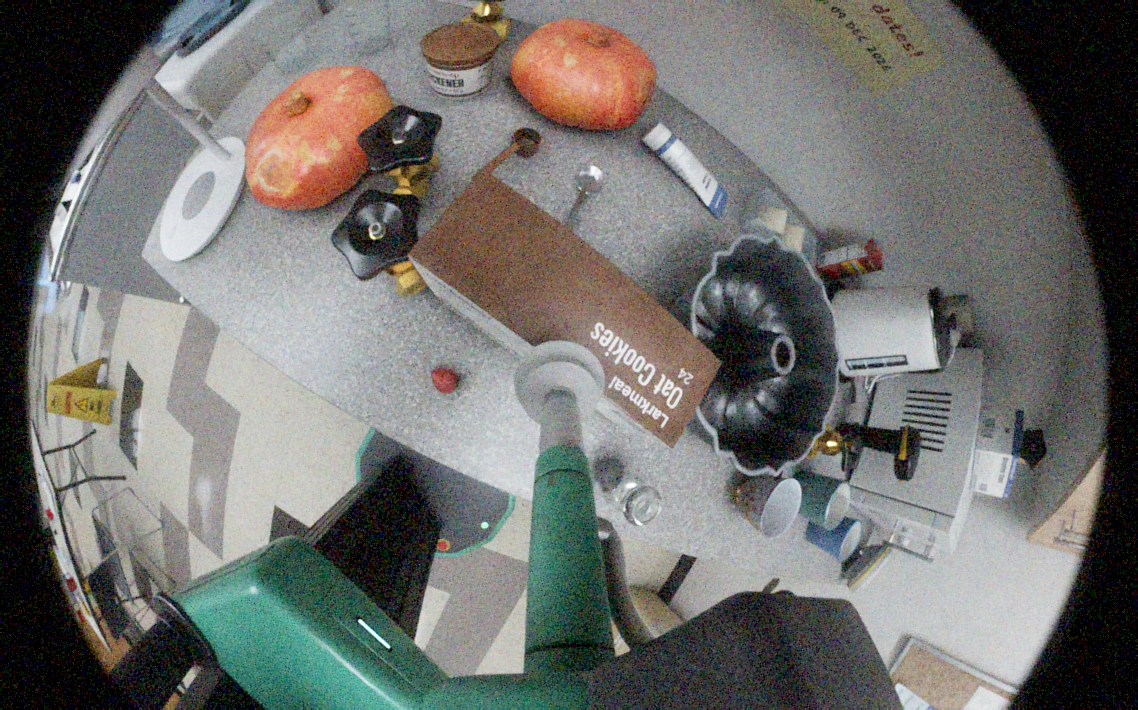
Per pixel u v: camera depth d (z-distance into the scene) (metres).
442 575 1.179
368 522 0.541
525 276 0.168
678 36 0.245
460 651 1.208
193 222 0.182
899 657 0.343
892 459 0.399
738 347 0.320
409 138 0.192
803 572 0.477
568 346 0.145
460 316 0.276
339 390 0.274
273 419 0.970
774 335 0.289
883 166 0.236
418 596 0.564
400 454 0.887
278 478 0.980
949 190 0.167
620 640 1.143
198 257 0.204
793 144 0.318
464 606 1.207
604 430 0.345
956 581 0.314
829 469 0.467
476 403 0.310
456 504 0.943
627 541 1.382
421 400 0.297
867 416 0.502
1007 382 0.252
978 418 0.240
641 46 0.285
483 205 0.160
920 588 0.422
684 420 0.197
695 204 0.362
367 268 0.190
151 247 0.162
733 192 0.379
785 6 0.125
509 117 0.297
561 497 0.077
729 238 0.378
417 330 0.292
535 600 0.054
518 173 0.306
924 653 0.276
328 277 0.263
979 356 0.252
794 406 0.359
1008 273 0.141
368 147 0.180
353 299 0.273
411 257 0.152
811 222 0.434
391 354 0.287
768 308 0.380
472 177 0.270
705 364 0.199
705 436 0.293
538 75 0.232
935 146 0.139
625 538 1.378
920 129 0.140
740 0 0.150
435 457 0.303
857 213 0.344
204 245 0.200
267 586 0.121
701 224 0.365
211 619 0.096
